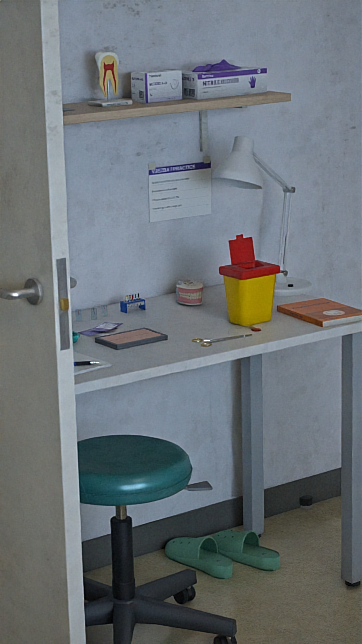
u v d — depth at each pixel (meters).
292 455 4.602
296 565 4.224
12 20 2.824
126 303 3.985
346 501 4.026
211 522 4.453
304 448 4.626
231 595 4.042
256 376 4.299
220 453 4.432
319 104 4.407
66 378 2.934
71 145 3.939
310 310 3.906
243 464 4.383
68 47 3.880
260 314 3.838
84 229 4.011
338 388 4.663
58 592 3.057
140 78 3.865
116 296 4.111
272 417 4.526
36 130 2.828
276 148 4.343
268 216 4.373
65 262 2.884
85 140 3.962
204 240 4.252
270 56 4.269
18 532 3.133
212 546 4.255
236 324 3.848
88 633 3.841
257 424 4.335
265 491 4.556
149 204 4.116
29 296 2.912
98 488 3.508
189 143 4.160
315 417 4.629
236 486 4.493
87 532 4.202
